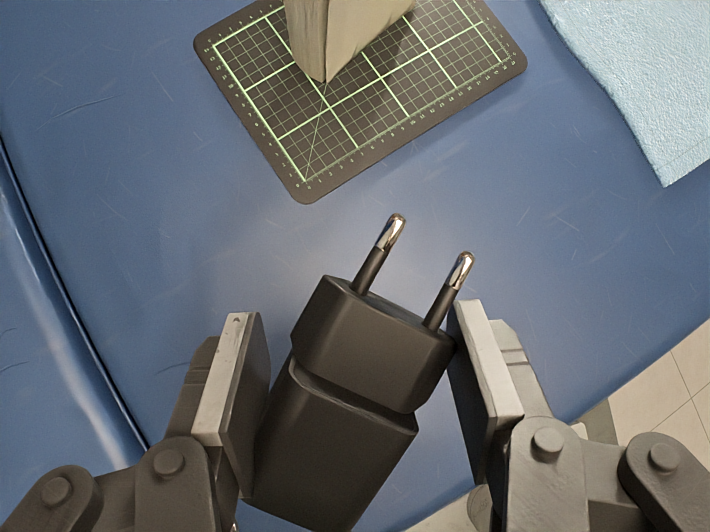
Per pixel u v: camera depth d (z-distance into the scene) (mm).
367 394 98
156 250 342
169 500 65
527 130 376
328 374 97
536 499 63
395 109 363
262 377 108
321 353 96
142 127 347
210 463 73
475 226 366
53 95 344
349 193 359
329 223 356
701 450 1022
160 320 341
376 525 347
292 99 356
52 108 343
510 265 366
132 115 346
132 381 338
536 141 376
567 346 367
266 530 338
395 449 92
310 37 300
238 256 347
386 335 96
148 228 343
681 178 386
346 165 357
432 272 360
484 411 80
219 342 97
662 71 389
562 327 367
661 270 379
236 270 346
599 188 378
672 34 394
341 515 95
